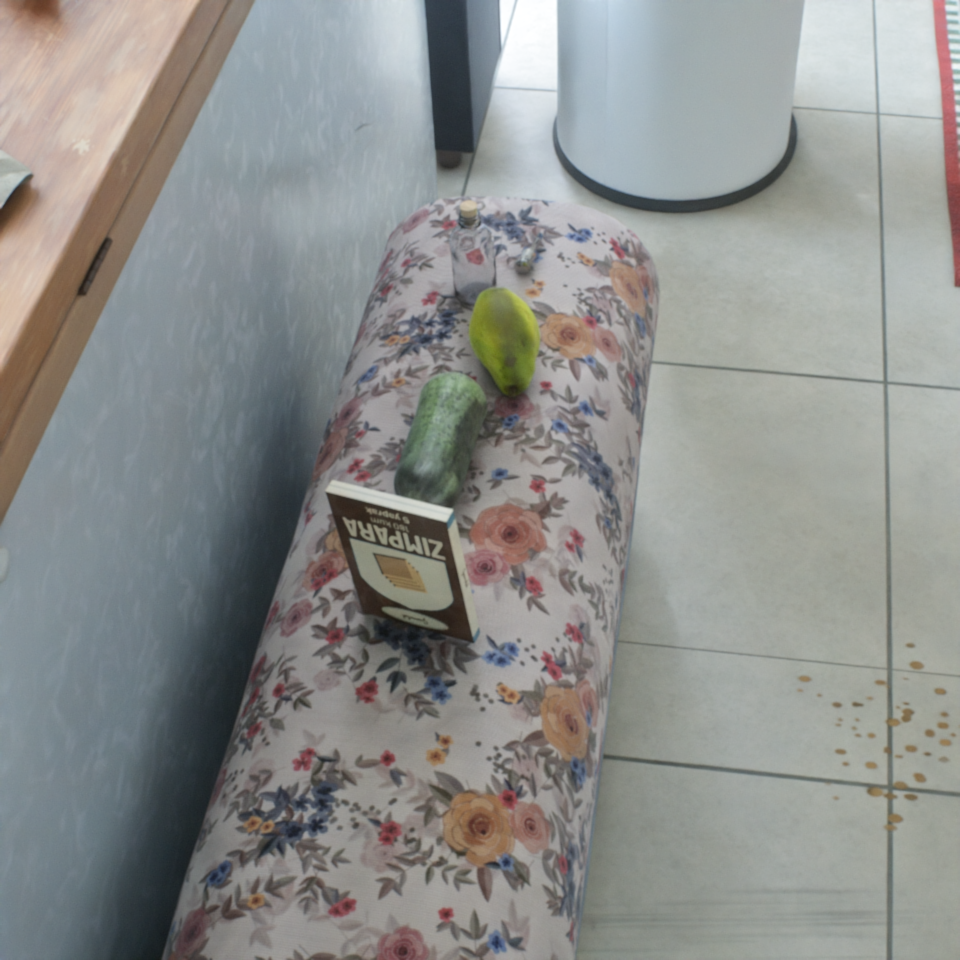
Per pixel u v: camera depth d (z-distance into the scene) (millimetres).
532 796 1104
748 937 1465
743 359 1994
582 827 1150
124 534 1086
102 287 932
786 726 1622
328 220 1573
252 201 1308
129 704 1128
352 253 1693
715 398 1949
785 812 1554
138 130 962
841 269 2105
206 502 1266
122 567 1088
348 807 1074
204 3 1057
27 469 914
